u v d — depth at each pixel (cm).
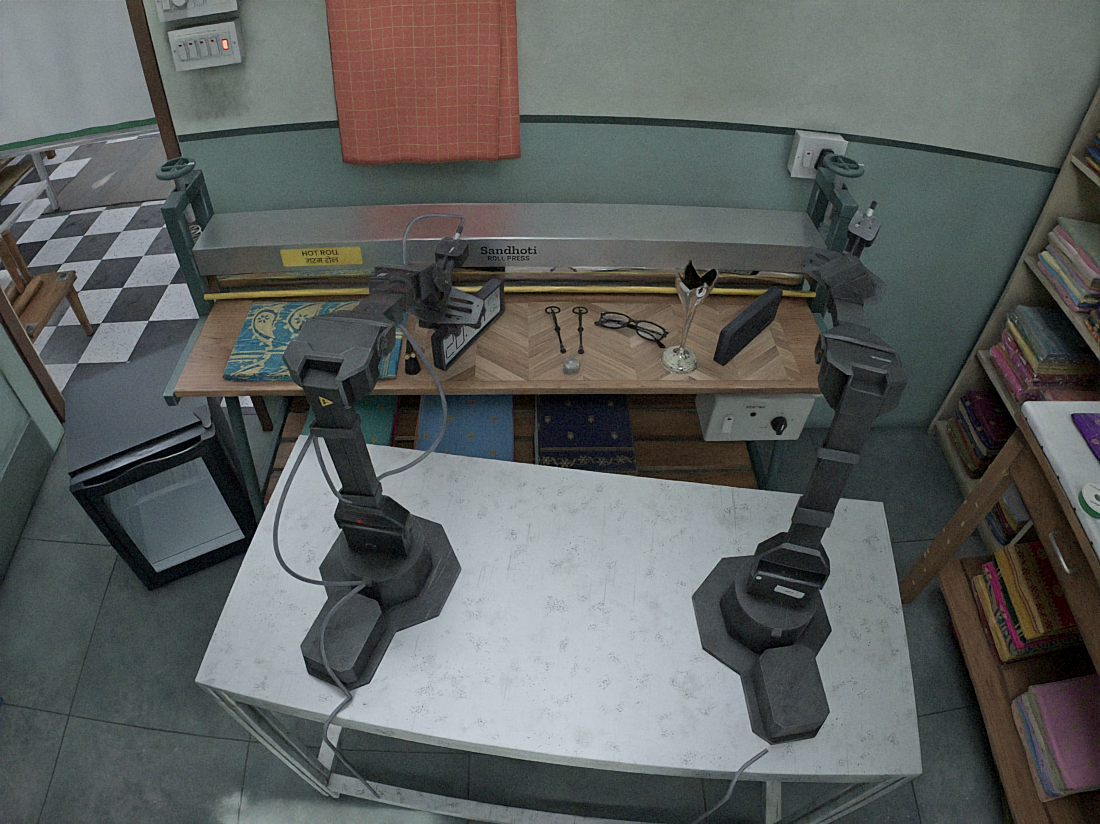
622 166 157.5
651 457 174.3
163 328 259.2
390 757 153.2
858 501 112.4
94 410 160.7
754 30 132.3
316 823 140.6
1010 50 129.7
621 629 96.6
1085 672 145.5
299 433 177.2
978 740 152.2
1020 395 176.0
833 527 108.8
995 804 139.7
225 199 158.9
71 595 176.2
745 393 121.5
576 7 129.3
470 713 87.6
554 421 174.8
